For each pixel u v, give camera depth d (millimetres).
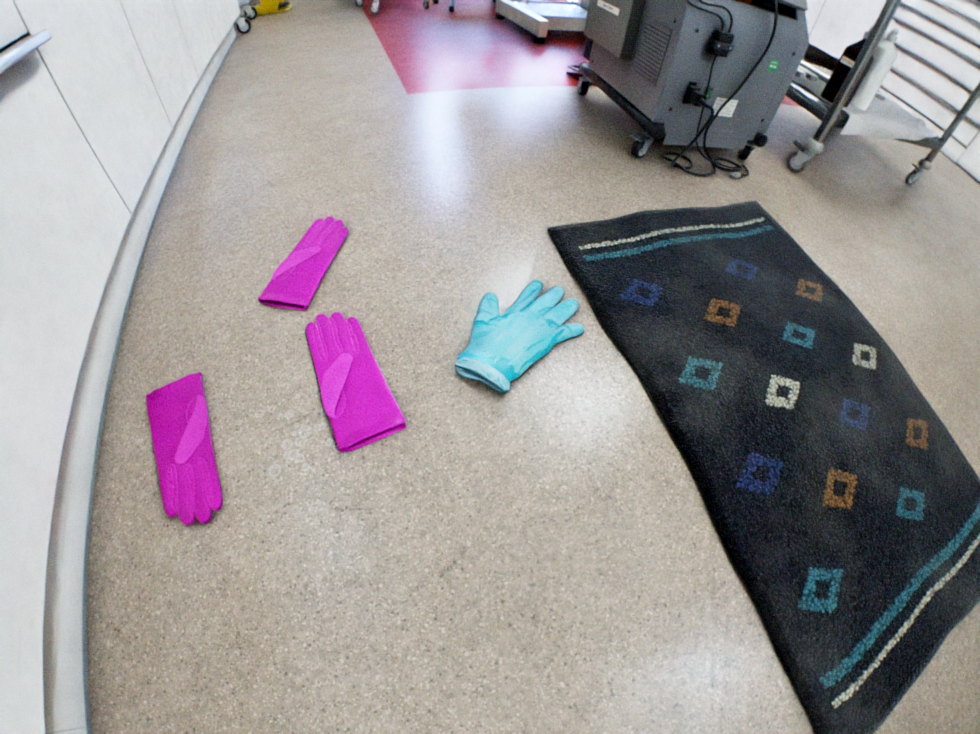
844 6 1716
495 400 543
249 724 322
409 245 703
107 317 545
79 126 436
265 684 346
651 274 686
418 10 1801
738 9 637
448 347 586
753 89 786
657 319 626
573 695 357
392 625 390
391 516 454
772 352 606
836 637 368
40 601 265
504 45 1431
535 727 339
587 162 899
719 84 770
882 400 562
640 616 401
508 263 687
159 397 509
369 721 336
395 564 425
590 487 482
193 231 721
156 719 309
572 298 634
